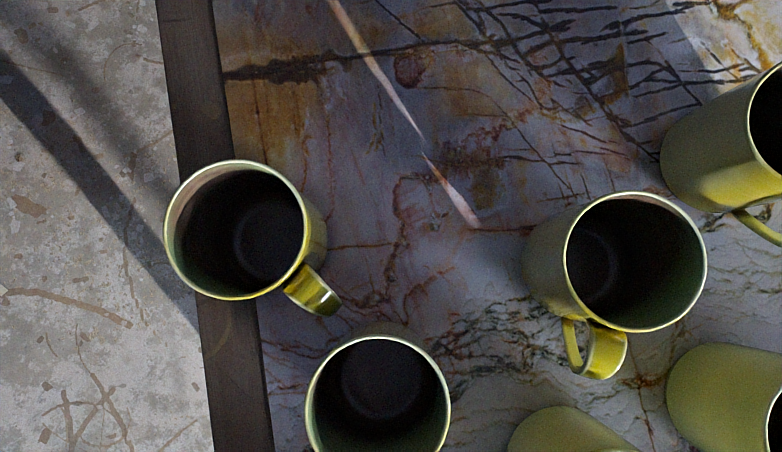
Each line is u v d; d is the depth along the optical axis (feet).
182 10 1.405
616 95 1.383
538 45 1.394
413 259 1.339
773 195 1.084
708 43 1.398
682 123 1.264
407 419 1.261
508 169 1.363
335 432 1.104
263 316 1.322
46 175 3.943
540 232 1.199
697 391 1.154
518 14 1.402
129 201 3.930
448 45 1.392
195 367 3.821
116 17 4.061
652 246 1.163
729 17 1.404
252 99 1.374
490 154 1.366
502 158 1.365
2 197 3.926
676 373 1.251
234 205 1.281
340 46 1.390
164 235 0.983
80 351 3.826
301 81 1.380
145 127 3.983
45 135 3.971
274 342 1.317
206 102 1.382
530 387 1.311
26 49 4.030
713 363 1.162
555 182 1.360
